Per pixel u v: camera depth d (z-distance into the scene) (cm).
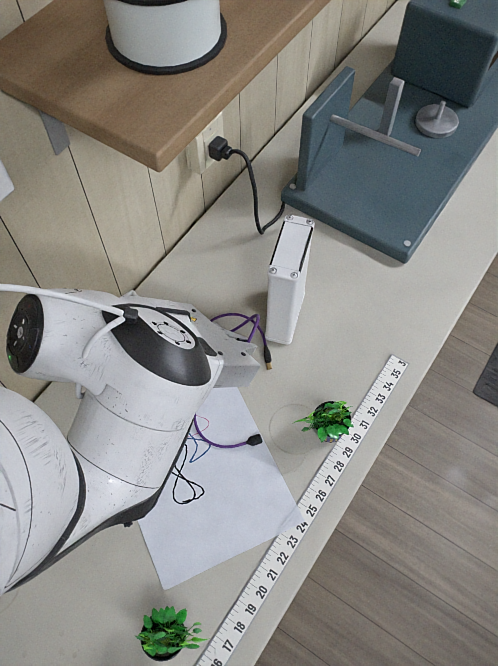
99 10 60.1
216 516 85.2
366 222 106.4
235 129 108.5
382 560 167.1
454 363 195.9
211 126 95.0
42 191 73.9
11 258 75.2
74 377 50.0
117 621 78.9
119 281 100.6
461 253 106.7
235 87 55.9
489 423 186.0
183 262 106.3
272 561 82.1
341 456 89.0
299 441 90.4
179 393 49.2
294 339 98.7
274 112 118.8
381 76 124.7
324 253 107.0
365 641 157.6
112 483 50.4
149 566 82.1
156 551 82.9
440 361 196.3
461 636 157.9
